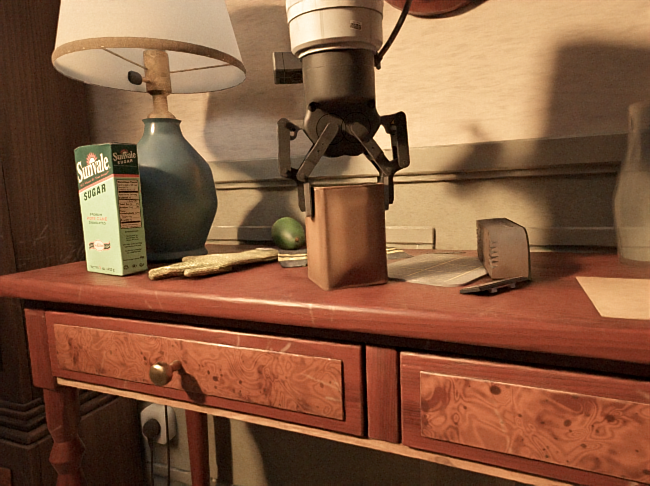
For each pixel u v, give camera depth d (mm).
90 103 1023
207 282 530
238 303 456
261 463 968
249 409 498
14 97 860
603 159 627
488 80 686
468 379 392
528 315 357
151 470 1043
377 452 851
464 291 429
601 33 623
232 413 518
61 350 610
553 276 495
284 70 527
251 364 485
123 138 999
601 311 358
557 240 672
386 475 850
